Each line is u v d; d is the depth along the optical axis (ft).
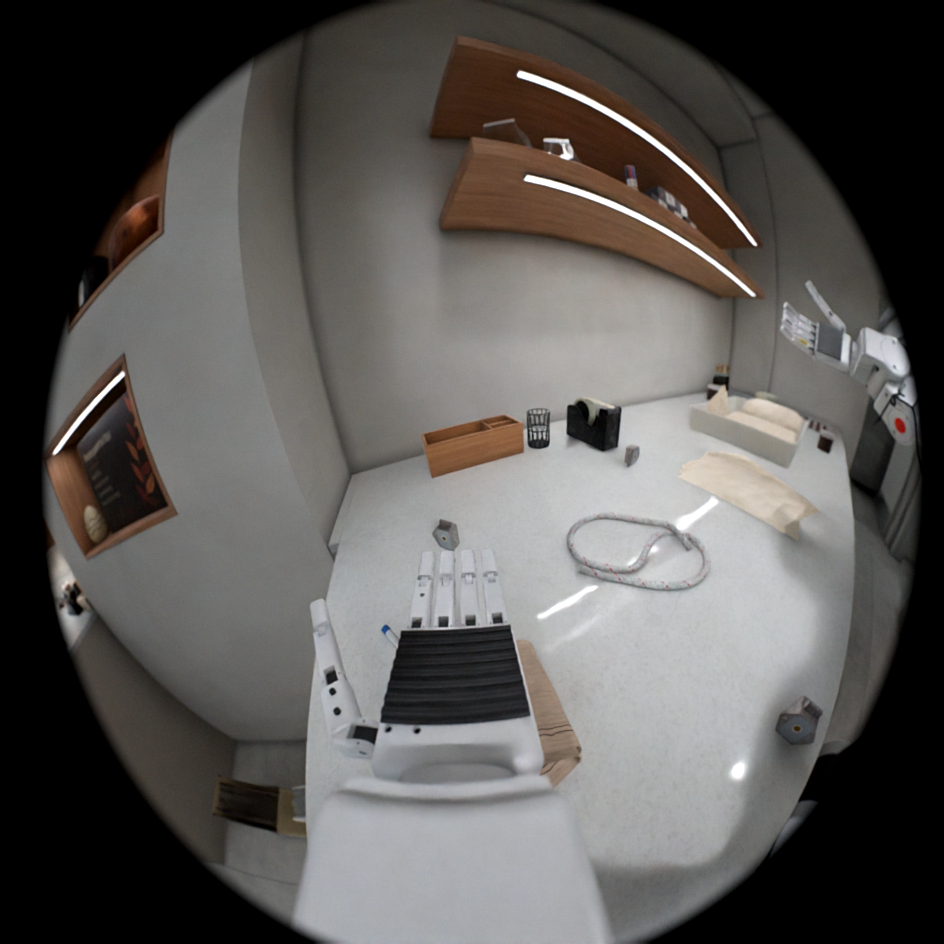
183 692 1.263
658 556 1.042
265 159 0.613
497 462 2.215
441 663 0.381
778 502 1.073
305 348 1.599
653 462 1.850
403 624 0.942
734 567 0.847
